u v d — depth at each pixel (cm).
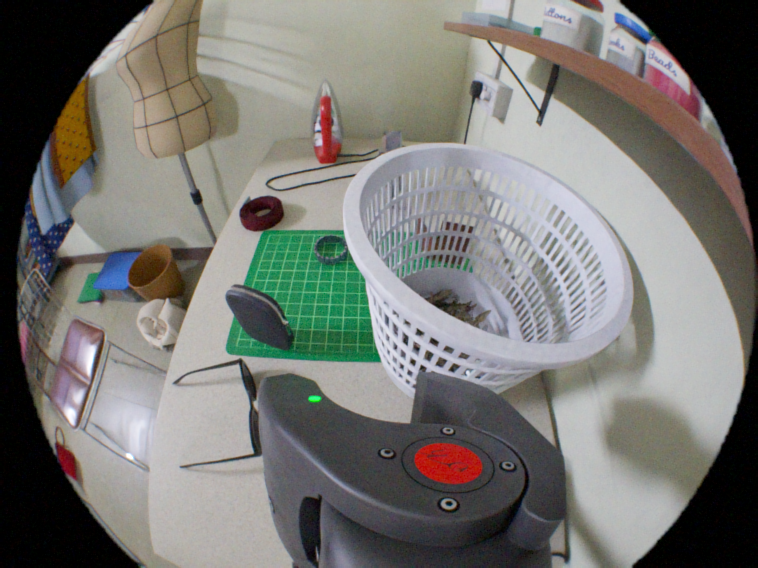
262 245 58.0
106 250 137.6
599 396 31.1
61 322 109.5
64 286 127.4
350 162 80.9
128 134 82.7
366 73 82.9
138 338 116.5
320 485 6.1
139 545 48.9
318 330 47.1
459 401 11.6
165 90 49.4
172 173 105.6
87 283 129.0
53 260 127.1
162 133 57.4
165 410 35.3
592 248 34.7
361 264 20.4
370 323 48.6
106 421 85.3
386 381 42.9
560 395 40.3
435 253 46.1
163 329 118.3
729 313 11.5
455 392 12.0
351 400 40.7
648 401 22.0
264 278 52.8
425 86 87.2
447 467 6.4
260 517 28.5
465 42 72.4
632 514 17.4
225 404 37.9
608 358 30.5
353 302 51.0
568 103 34.9
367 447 7.1
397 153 30.9
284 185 72.6
